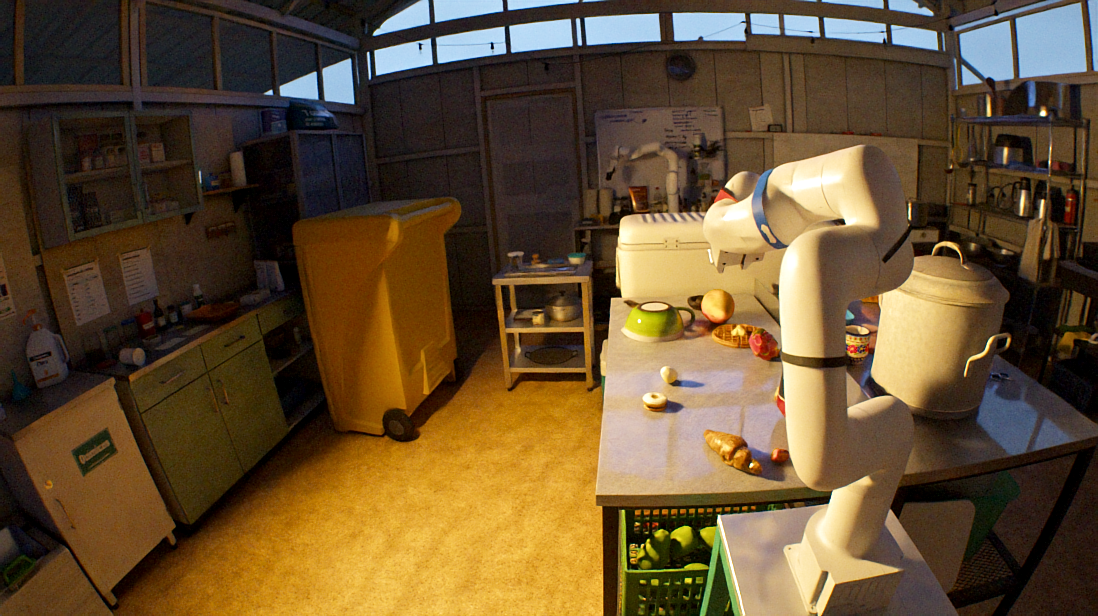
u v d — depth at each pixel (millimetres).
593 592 1544
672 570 965
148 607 1305
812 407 410
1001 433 757
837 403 393
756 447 908
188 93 2276
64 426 1190
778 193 532
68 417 1213
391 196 4746
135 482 1484
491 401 3041
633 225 1965
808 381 412
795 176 512
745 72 3877
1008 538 1271
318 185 3181
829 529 501
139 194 1717
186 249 2352
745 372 1236
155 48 2716
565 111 4269
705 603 731
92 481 1273
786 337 439
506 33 4099
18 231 1287
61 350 1442
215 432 1975
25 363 1316
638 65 4019
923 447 791
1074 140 2064
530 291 4849
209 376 1976
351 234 2286
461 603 1522
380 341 2477
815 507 664
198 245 2448
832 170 452
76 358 1598
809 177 487
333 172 3166
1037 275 2265
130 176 1689
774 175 550
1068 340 1925
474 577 1648
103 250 1773
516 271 2997
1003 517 1383
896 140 3732
